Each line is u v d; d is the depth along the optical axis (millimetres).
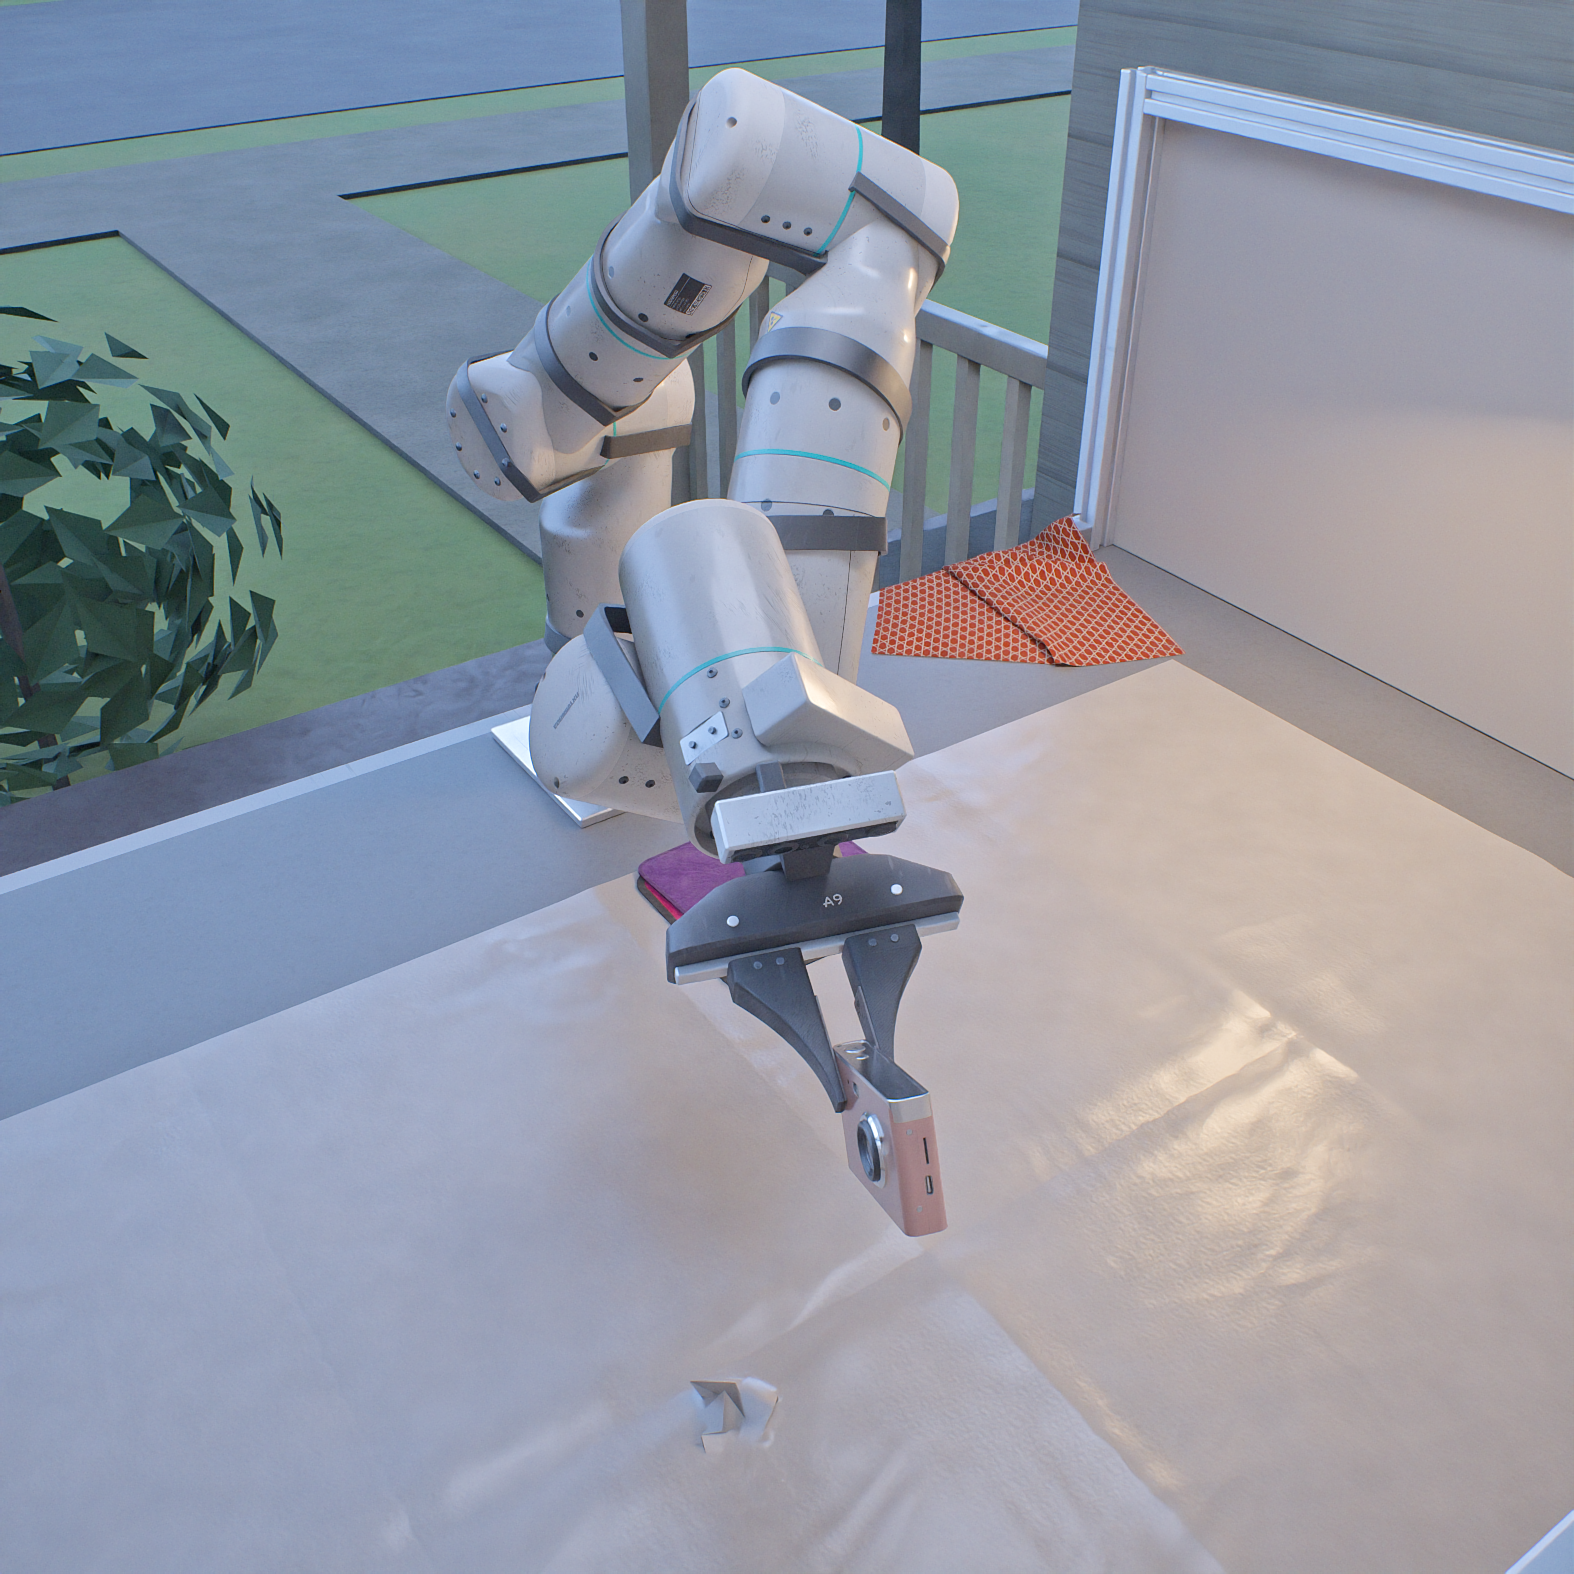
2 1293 1026
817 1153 1132
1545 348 1421
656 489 1391
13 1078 1196
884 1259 1053
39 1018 1253
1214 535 1844
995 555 1951
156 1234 1069
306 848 1447
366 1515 895
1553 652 1516
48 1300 1022
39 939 1336
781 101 961
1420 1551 877
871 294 981
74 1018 1253
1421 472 1577
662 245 1060
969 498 2467
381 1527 889
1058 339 2087
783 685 768
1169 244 1756
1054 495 2197
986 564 1905
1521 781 1540
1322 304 1611
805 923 754
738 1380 967
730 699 794
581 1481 915
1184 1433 942
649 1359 985
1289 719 1638
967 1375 977
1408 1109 1162
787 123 958
